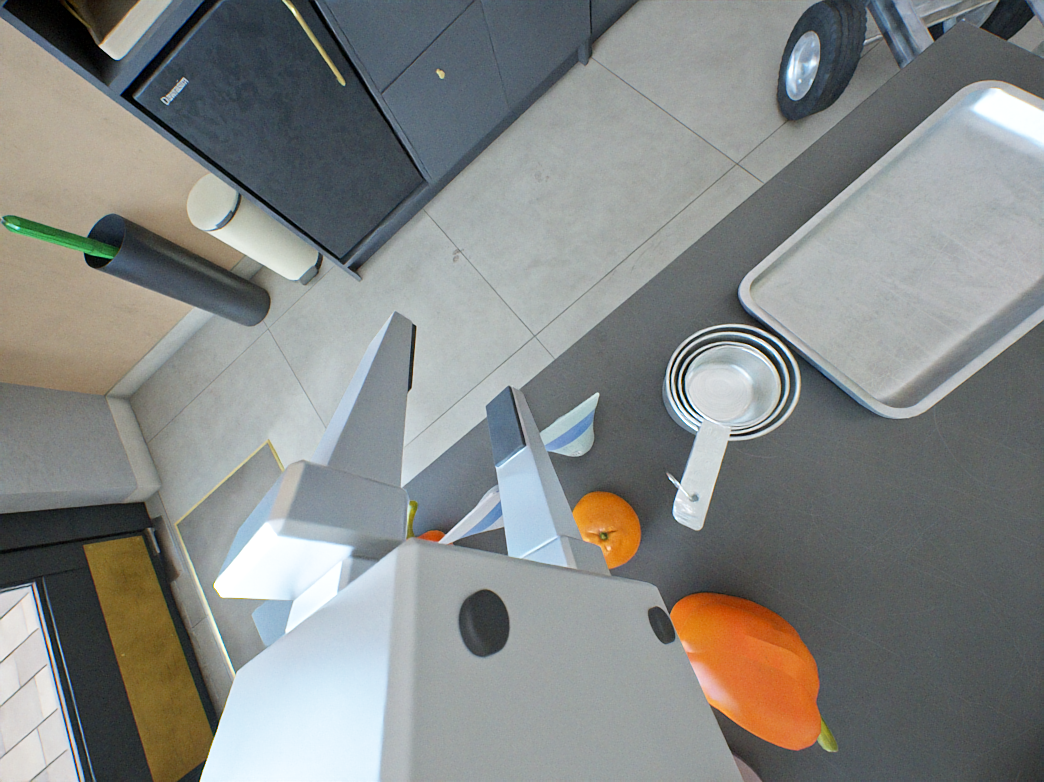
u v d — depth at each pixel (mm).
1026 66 262
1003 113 251
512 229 1264
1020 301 238
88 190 1065
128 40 663
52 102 908
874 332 258
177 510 1468
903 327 254
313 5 800
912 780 221
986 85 248
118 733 1060
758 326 282
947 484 238
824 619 244
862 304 262
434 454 1210
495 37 1019
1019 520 226
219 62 740
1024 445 231
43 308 1214
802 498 257
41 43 602
